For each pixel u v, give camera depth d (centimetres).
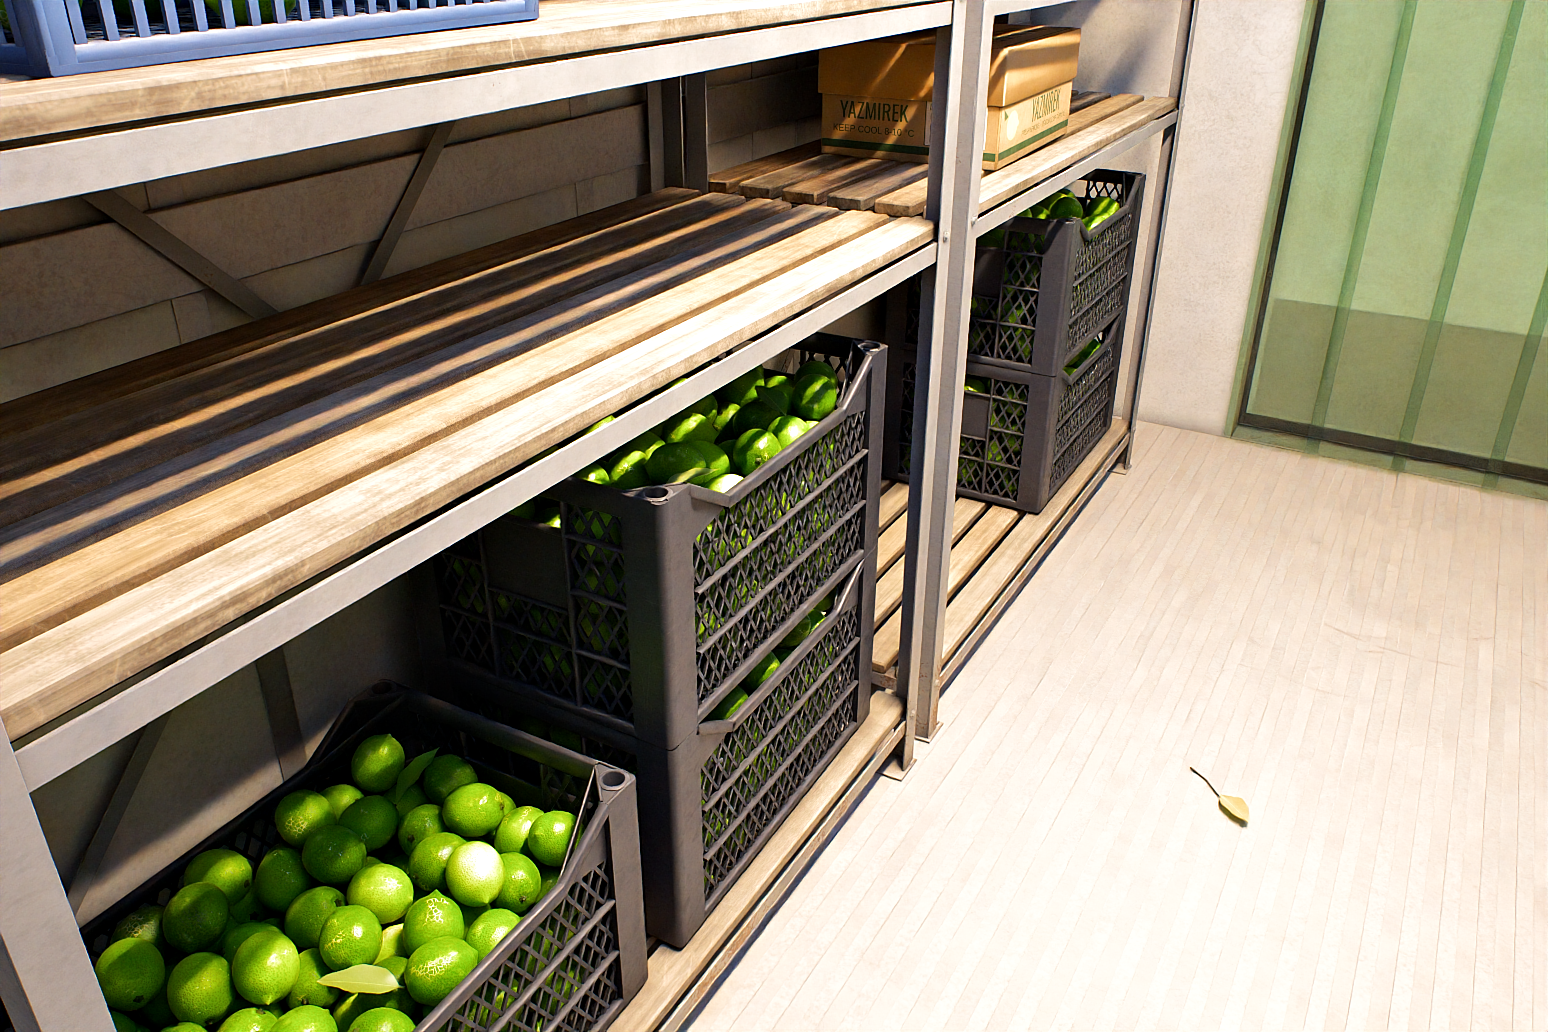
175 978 103.7
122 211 101.5
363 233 125.7
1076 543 254.4
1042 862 169.5
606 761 132.6
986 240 224.2
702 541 122.3
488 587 129.3
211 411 93.3
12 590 68.7
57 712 60.7
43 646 63.5
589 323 115.6
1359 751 191.7
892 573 218.8
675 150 166.0
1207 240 288.9
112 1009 105.4
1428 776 185.9
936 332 154.4
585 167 154.8
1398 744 193.1
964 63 147.2
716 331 110.9
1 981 62.7
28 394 100.0
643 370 101.6
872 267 135.2
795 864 155.7
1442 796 181.9
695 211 154.7
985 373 232.4
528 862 119.9
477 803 122.3
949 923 159.1
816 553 149.4
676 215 152.7
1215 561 247.4
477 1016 107.1
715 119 178.5
